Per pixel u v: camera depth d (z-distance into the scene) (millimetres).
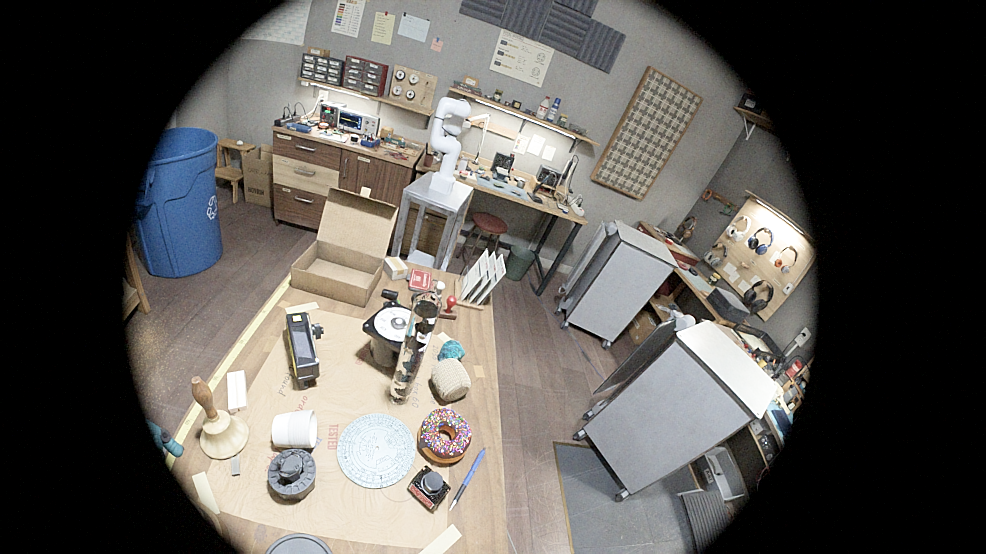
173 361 1268
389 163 2029
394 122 2391
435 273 1017
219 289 1688
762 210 2005
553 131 2419
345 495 459
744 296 1964
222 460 427
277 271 1964
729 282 2199
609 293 2200
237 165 2572
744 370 1162
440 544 445
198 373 1282
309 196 2171
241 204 2411
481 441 611
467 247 3046
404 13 1907
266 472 442
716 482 1590
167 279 1595
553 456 1567
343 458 497
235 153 2502
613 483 1534
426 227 2324
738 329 1796
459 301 922
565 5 1837
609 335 2383
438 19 1939
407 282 933
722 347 1253
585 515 1358
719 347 1243
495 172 2522
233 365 557
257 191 2401
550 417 1761
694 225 2513
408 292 898
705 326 1359
